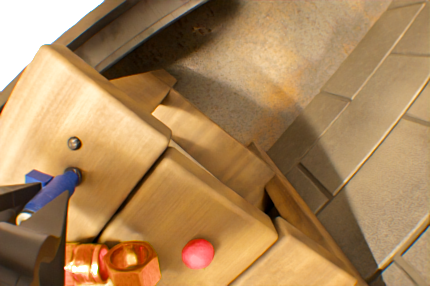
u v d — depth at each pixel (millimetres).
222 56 819
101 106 167
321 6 797
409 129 444
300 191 618
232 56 822
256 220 202
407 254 308
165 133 185
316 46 832
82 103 165
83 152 174
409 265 299
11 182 175
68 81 161
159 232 195
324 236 396
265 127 892
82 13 275
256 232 202
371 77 655
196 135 596
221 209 194
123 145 175
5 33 269
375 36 764
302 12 799
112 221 195
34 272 69
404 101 498
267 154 894
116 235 193
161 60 807
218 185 208
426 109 431
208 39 802
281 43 822
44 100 162
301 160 700
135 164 179
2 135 165
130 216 190
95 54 645
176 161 187
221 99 855
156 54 801
